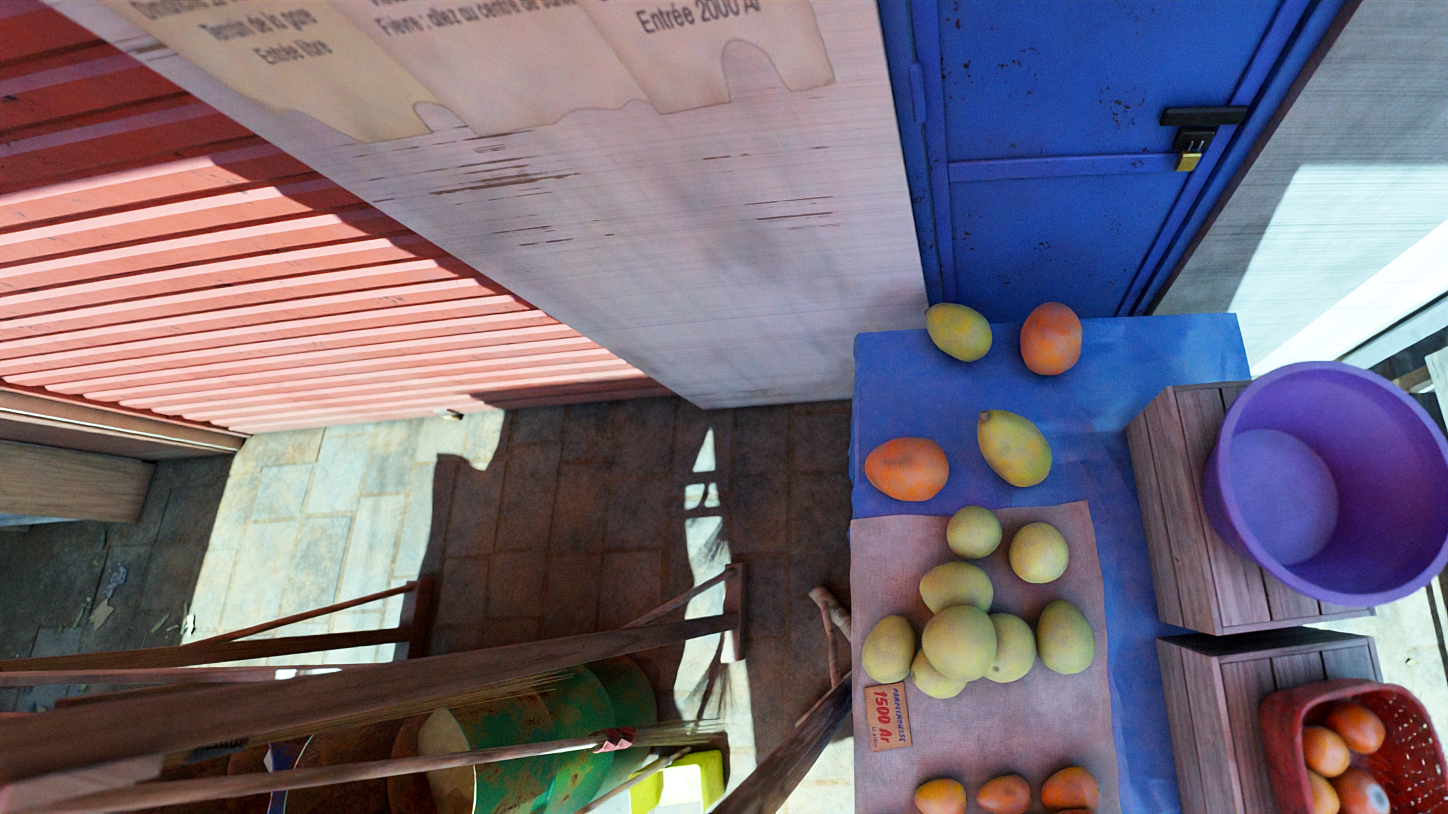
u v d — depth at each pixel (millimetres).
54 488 1490
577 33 516
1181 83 681
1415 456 550
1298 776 487
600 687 1323
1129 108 720
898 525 852
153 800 428
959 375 919
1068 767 739
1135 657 796
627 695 1397
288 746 958
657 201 779
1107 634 806
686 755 1447
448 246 825
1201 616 650
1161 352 923
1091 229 996
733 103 624
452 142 630
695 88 596
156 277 898
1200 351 922
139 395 1372
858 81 609
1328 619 613
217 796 476
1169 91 693
